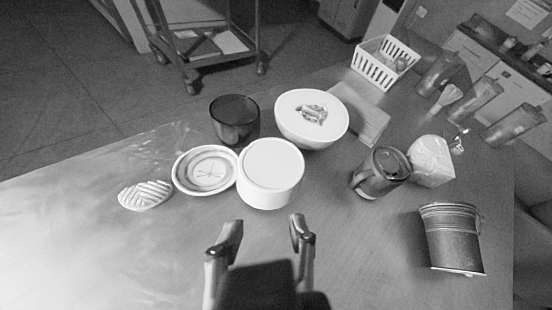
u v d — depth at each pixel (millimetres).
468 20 2059
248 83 1628
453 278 371
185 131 351
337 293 291
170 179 300
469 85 1429
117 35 1438
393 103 659
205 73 1526
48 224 229
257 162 275
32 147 906
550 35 1807
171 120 1214
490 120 1956
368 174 319
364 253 339
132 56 1380
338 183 402
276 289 54
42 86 1068
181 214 280
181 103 1305
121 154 296
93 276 219
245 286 55
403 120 621
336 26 2621
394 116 616
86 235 235
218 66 1618
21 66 1088
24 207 230
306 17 2765
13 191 235
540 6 1758
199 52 1307
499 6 1915
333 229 344
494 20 1986
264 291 53
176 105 1284
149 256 244
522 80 1657
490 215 509
